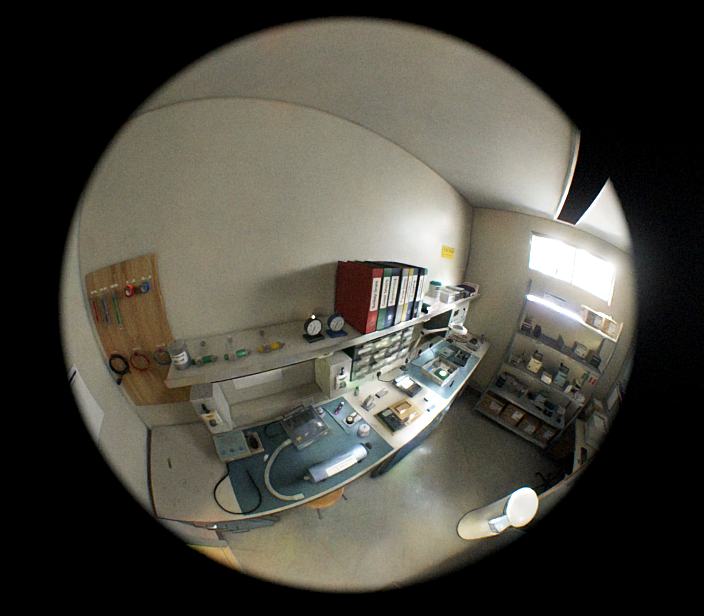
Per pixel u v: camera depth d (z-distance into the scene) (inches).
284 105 17.55
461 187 52.87
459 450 50.76
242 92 10.72
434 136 26.19
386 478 43.88
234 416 29.33
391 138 31.76
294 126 21.16
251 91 11.32
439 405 42.03
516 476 25.20
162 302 19.01
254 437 27.73
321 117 22.58
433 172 46.16
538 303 43.05
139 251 13.84
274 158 22.55
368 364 44.71
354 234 37.77
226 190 20.46
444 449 53.20
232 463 21.04
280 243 29.52
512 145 15.80
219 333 27.44
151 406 18.40
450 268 70.68
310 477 20.73
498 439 49.18
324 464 23.82
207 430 26.15
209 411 21.51
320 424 33.44
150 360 18.19
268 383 36.93
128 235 11.25
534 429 37.53
